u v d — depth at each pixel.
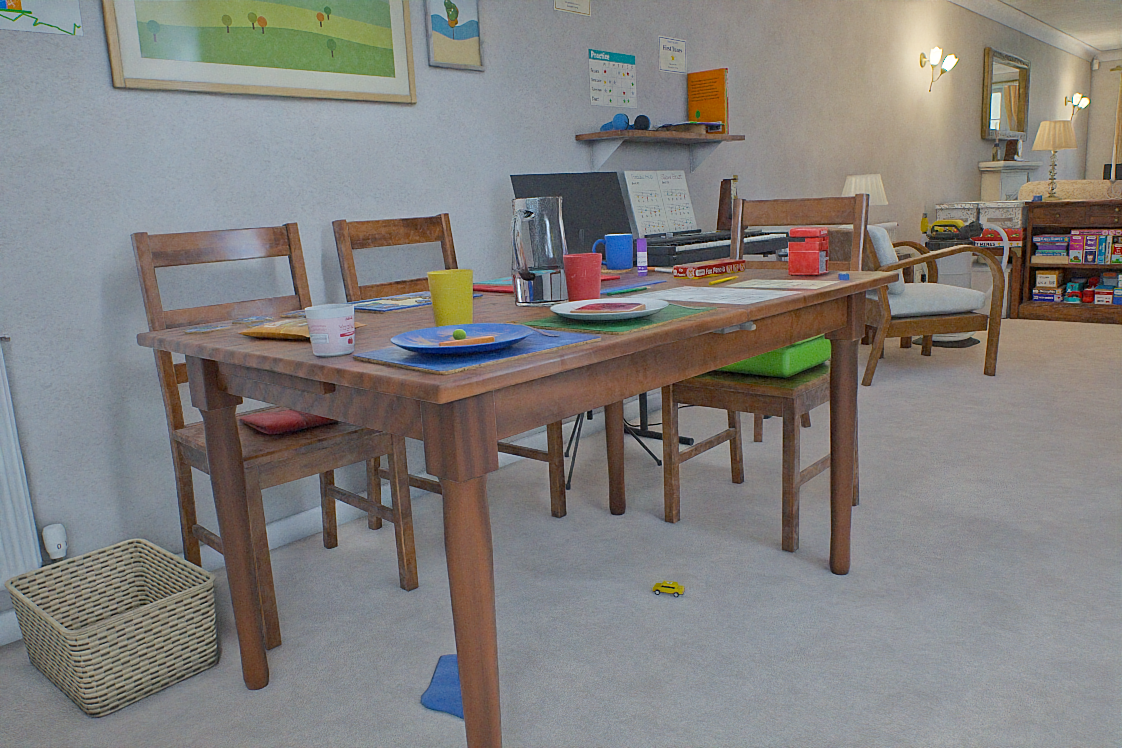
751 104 4.173
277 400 1.429
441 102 2.758
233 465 1.620
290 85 2.347
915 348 4.943
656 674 1.709
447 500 1.123
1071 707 1.521
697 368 1.502
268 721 1.611
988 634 1.787
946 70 5.724
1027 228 5.667
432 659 1.809
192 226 2.198
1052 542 2.221
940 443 3.121
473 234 2.919
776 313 1.556
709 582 2.103
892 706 1.559
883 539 2.302
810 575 2.111
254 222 2.324
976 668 1.665
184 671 1.763
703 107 3.702
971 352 4.746
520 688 1.684
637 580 2.136
